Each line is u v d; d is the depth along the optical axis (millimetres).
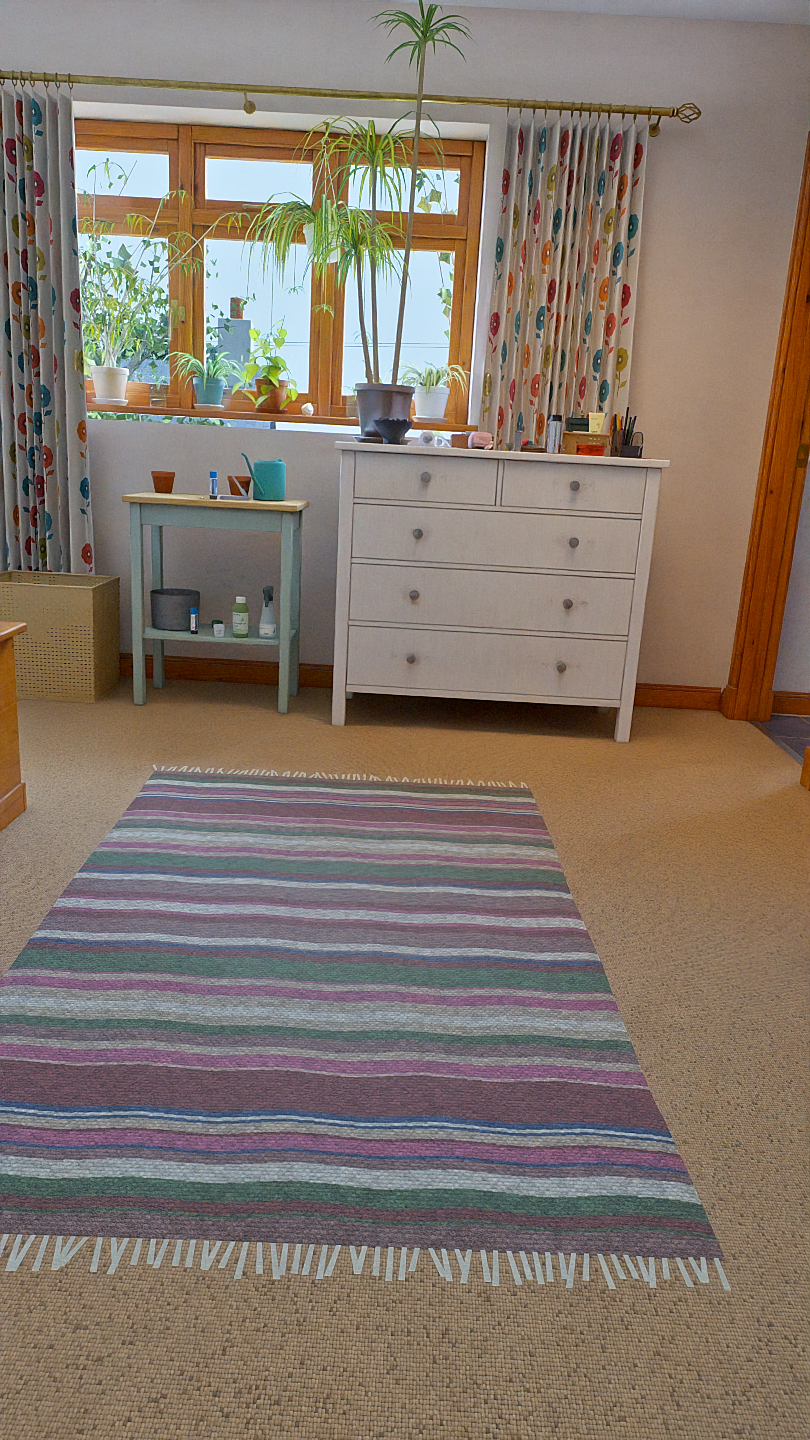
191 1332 1067
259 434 3713
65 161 3412
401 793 2775
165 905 2031
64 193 3426
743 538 3781
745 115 3396
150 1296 1109
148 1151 1329
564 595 3290
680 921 2099
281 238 3395
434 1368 1041
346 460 3184
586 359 3517
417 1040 1614
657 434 3684
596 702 3385
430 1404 1002
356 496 3216
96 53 3385
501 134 3427
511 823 2595
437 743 3288
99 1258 1156
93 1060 1515
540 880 2254
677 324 3580
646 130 3344
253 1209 1237
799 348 3454
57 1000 1668
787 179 3447
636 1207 1278
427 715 3632
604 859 2404
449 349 3811
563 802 2789
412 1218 1238
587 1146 1387
